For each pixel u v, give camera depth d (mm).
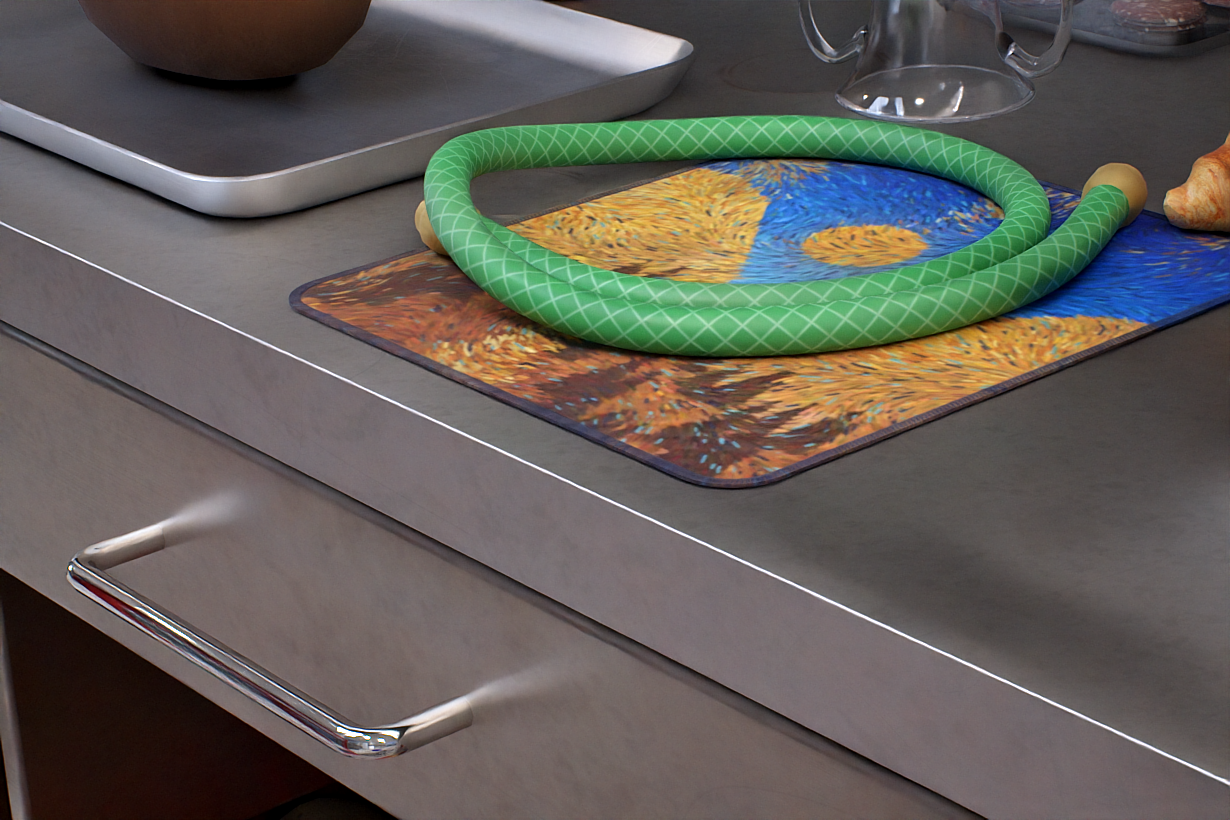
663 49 1144
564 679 851
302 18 1130
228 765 1531
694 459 810
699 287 895
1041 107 1108
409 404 862
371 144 1090
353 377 884
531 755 877
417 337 908
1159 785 655
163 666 1056
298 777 1564
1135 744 657
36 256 1022
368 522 913
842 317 872
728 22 1242
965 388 849
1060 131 1079
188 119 1131
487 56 1195
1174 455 802
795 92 1141
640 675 820
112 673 1467
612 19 1170
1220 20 1209
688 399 851
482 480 838
